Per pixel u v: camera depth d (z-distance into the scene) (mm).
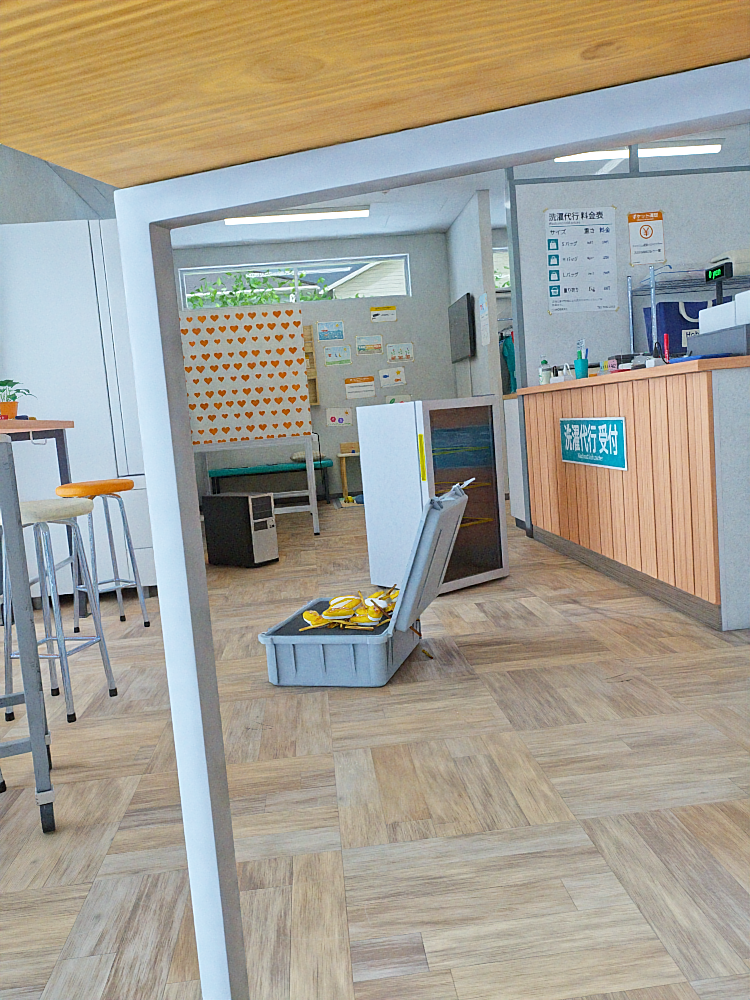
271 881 1437
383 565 3772
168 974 1213
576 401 3882
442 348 8339
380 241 8178
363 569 4338
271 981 1179
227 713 2306
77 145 417
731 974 1118
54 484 3897
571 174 6515
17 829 1712
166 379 496
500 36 333
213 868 529
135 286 494
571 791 1678
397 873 1430
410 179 440
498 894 1344
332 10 301
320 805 1706
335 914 1326
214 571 4656
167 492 505
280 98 377
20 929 1358
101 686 2657
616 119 393
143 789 1855
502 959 1185
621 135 396
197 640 516
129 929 1332
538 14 317
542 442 4500
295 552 5104
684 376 2768
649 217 4783
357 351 8260
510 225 4731
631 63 371
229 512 4706
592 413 3678
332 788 1781
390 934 1263
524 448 4865
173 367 504
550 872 1395
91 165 448
